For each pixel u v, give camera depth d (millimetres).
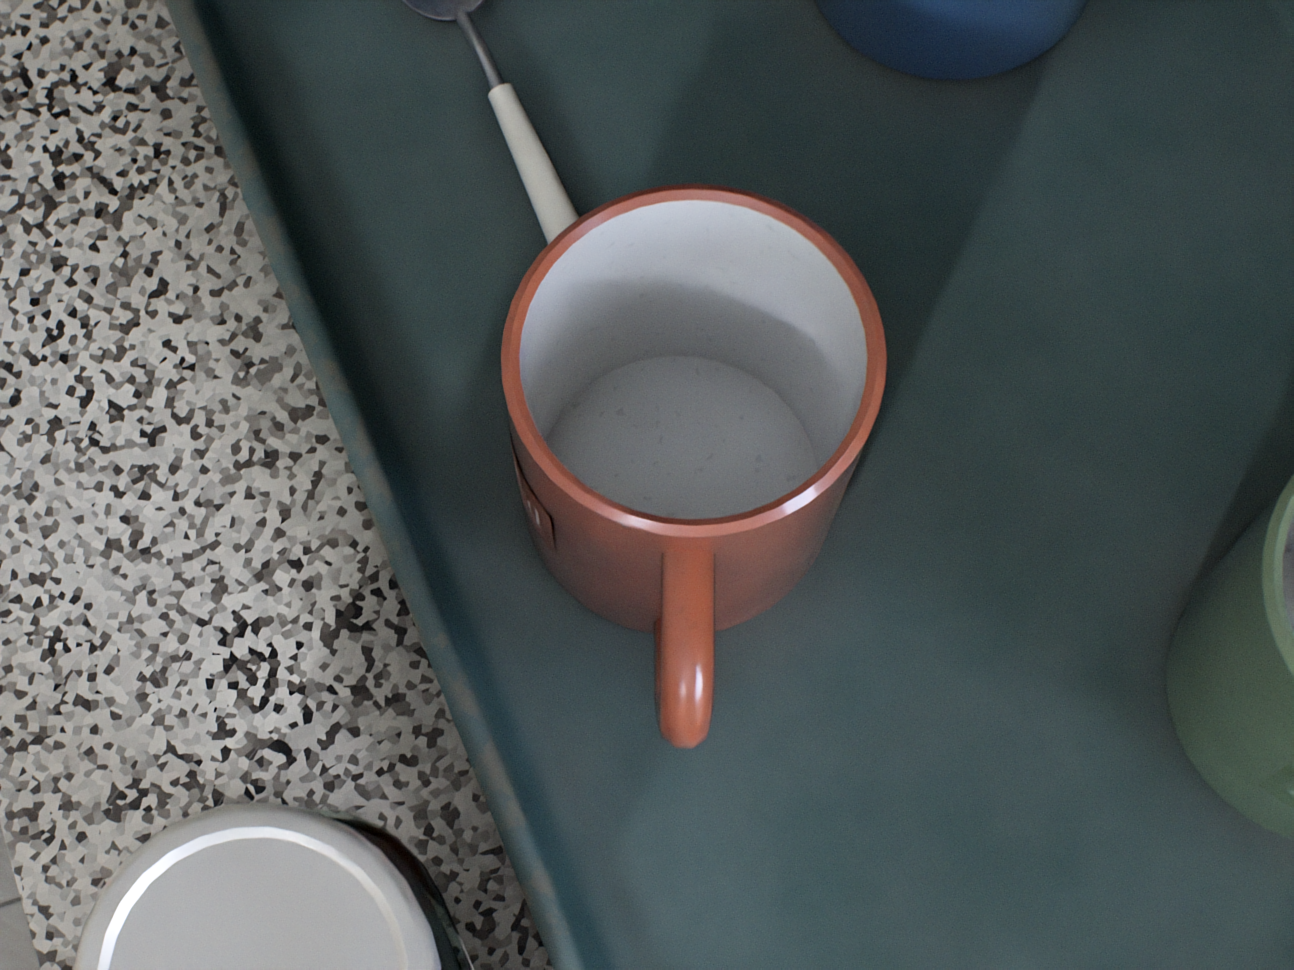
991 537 569
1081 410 575
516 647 572
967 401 579
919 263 590
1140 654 557
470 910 563
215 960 422
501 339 595
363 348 595
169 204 623
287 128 616
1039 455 573
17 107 635
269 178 595
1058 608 562
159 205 623
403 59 619
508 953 559
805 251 499
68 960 569
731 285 536
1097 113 597
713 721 562
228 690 584
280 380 606
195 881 426
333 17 625
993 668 560
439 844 568
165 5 640
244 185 592
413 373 594
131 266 619
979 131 598
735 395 577
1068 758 552
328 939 421
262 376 607
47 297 618
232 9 626
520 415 487
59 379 612
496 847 567
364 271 603
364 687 581
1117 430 573
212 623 589
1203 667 514
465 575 577
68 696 587
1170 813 546
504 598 576
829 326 515
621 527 483
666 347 576
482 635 571
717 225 509
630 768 561
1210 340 577
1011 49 586
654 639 548
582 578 543
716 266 529
